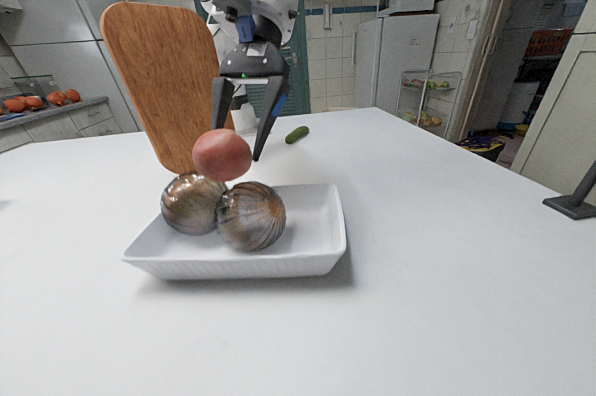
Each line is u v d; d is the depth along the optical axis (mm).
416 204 489
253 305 316
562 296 299
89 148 974
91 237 464
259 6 326
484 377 233
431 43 2179
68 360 271
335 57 2613
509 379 230
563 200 450
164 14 529
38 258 422
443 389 227
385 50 2148
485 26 1701
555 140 1008
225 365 256
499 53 2455
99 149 953
